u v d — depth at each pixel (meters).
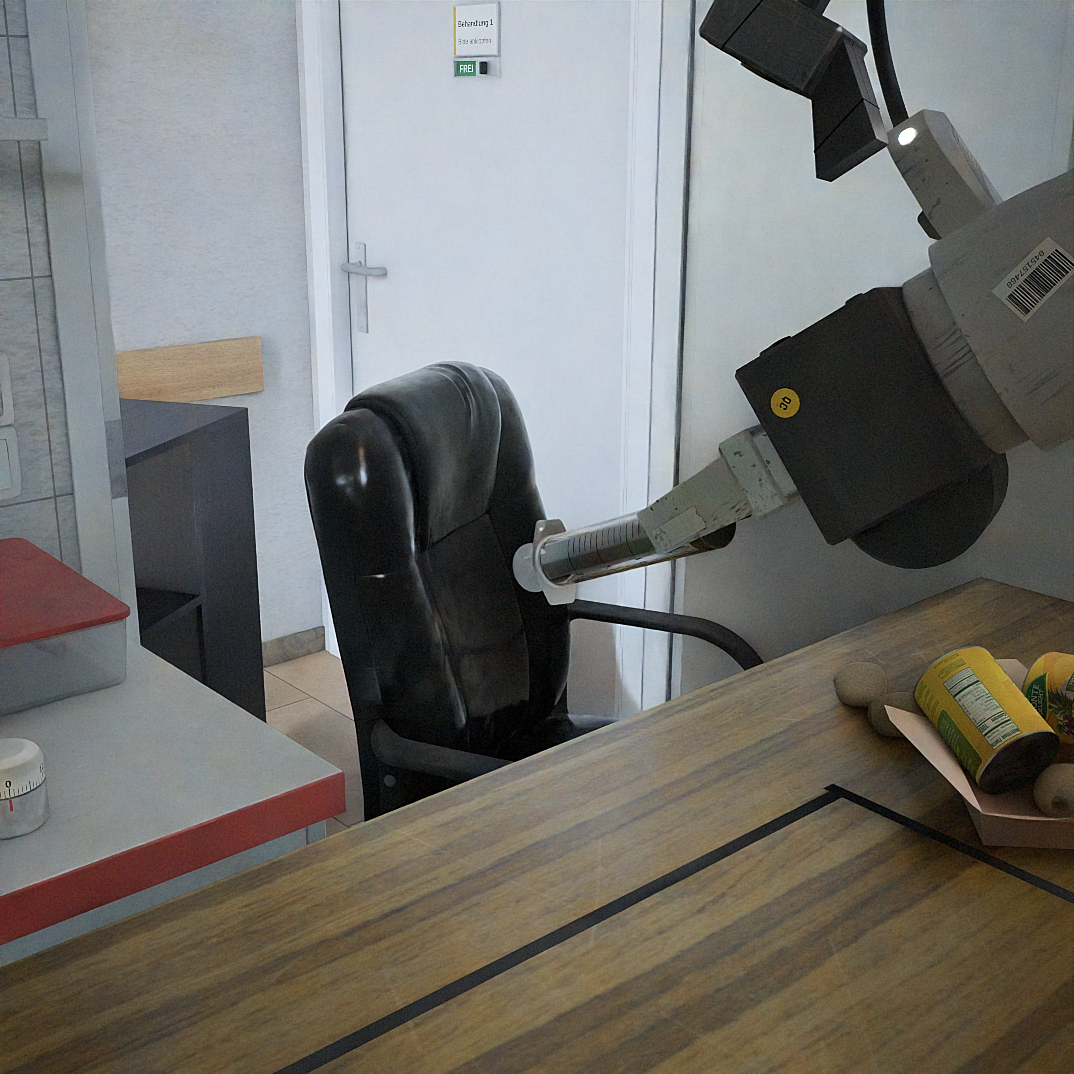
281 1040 0.848
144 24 3.053
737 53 0.435
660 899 1.000
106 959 0.928
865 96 0.435
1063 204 0.399
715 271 2.155
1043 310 0.394
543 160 2.825
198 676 2.410
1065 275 0.391
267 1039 0.849
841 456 0.420
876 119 0.441
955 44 1.811
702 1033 0.856
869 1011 0.877
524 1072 0.821
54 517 1.588
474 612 1.908
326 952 0.936
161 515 2.350
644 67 2.493
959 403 0.415
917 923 0.972
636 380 2.662
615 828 1.097
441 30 2.986
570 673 3.081
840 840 1.081
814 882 1.022
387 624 1.672
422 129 3.101
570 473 2.950
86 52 1.487
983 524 0.427
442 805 1.132
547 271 2.881
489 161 2.951
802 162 2.007
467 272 3.080
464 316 3.118
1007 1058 0.835
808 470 0.425
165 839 1.049
